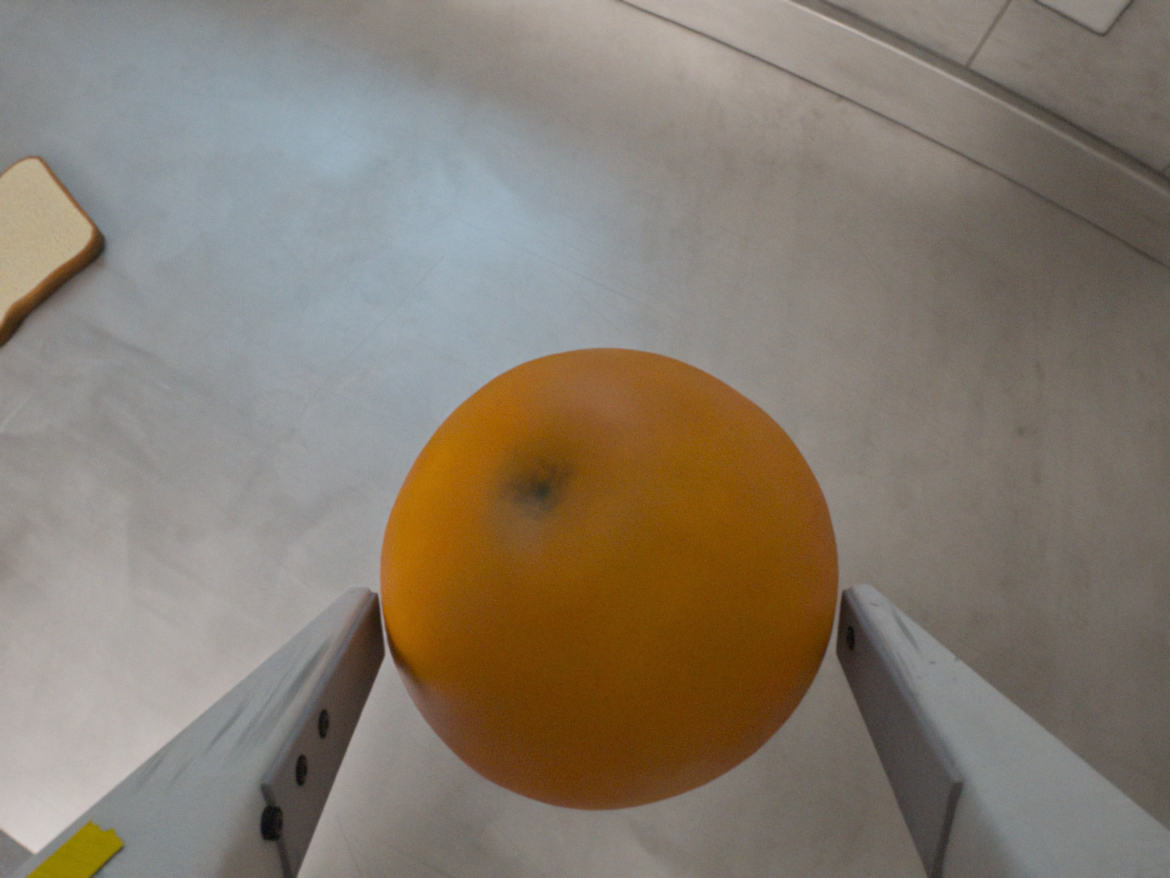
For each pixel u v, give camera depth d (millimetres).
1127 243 565
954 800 85
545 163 539
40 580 430
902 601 468
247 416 470
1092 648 469
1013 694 456
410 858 405
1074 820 76
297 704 100
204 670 425
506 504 110
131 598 432
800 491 117
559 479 110
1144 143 500
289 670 107
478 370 490
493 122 546
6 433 453
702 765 112
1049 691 459
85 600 429
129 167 515
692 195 541
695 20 577
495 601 104
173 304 487
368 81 550
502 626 103
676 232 531
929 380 514
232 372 477
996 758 86
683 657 102
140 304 486
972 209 559
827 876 419
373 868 402
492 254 515
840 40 536
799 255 533
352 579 447
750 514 108
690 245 529
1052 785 81
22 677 413
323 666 109
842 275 532
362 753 420
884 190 556
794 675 114
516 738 106
